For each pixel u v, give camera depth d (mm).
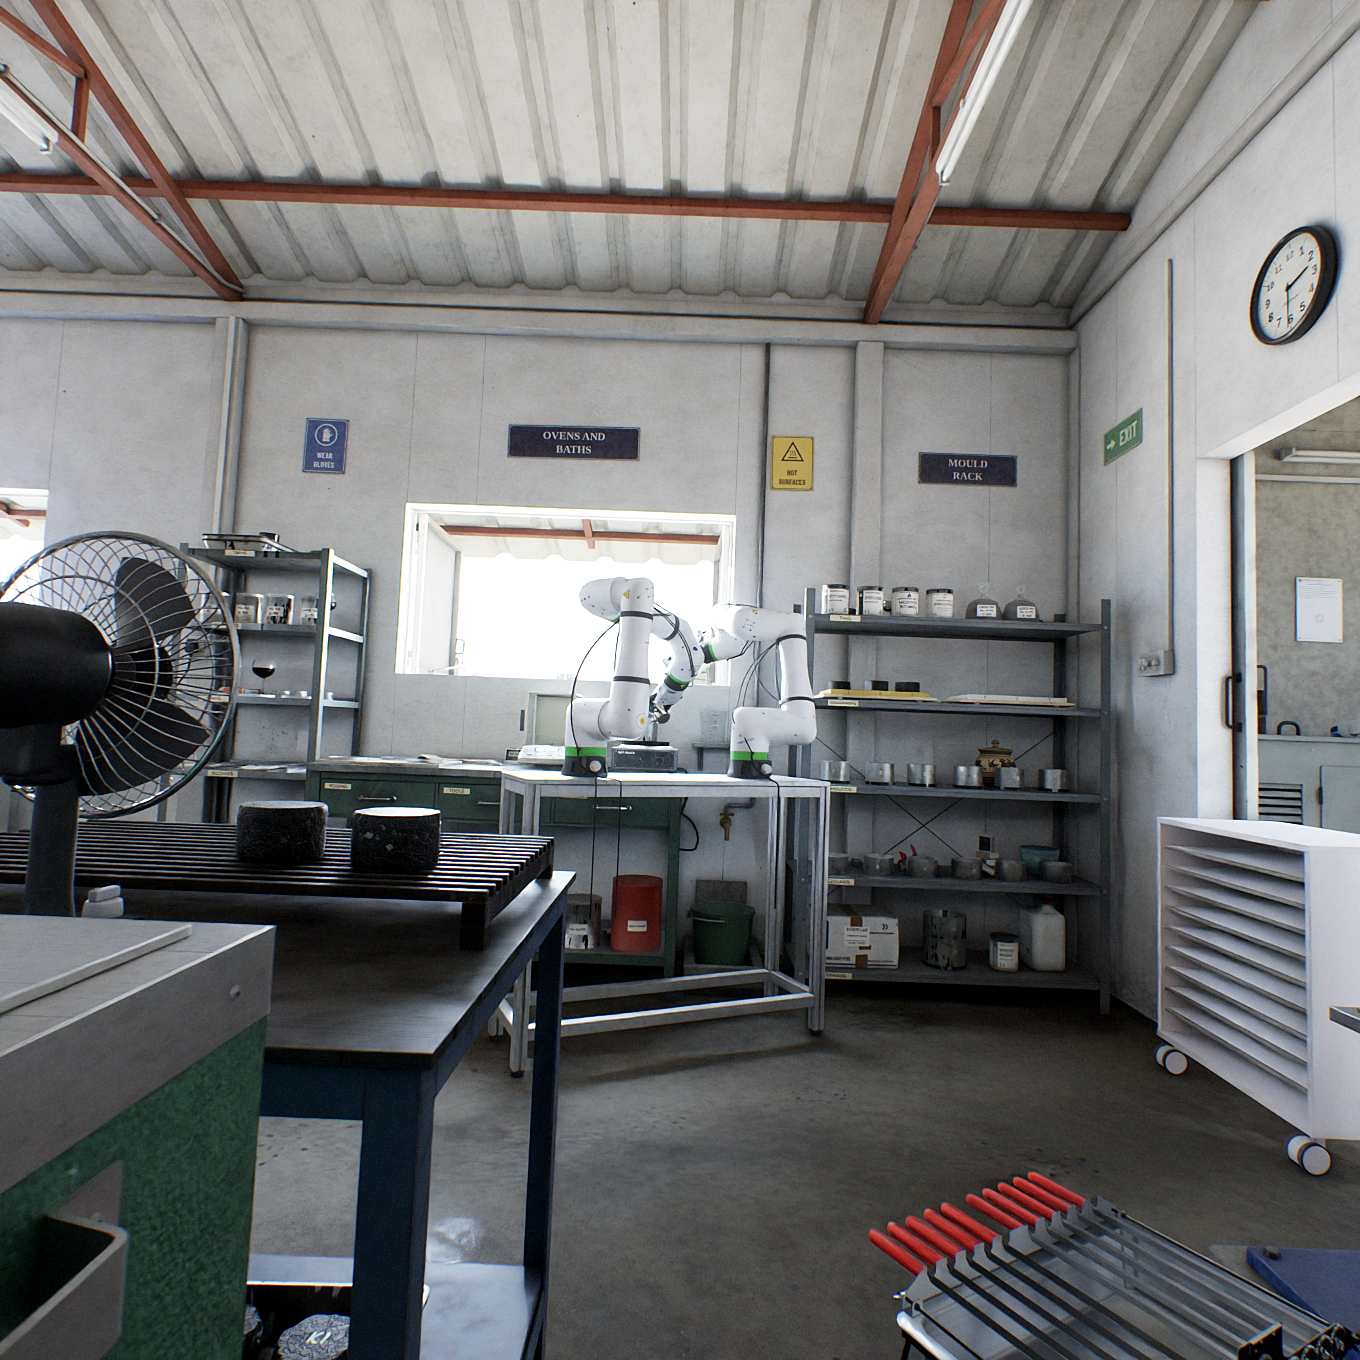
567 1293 1538
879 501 3862
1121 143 3188
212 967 324
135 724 781
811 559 3924
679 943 3799
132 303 3941
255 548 3496
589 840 3834
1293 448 3875
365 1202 594
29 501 4584
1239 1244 1772
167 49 2987
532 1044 2725
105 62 3039
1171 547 3076
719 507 3943
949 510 3939
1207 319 2917
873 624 3562
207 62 3025
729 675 3914
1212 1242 1775
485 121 3230
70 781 734
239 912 986
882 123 3167
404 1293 589
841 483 3950
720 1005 2756
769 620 3151
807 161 3339
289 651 3901
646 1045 2755
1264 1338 993
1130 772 3308
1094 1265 1317
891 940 3349
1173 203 3104
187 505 3952
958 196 3438
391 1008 680
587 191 3484
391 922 967
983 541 3928
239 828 993
